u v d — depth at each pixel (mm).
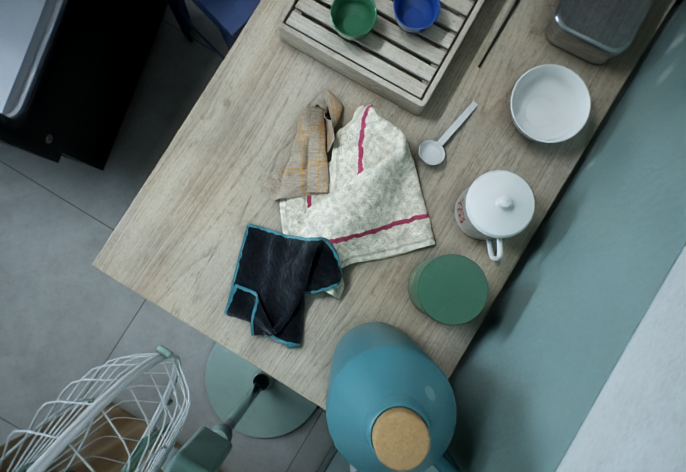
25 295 1546
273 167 822
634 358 428
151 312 1543
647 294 461
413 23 782
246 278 808
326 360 803
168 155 823
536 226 816
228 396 1499
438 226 816
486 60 832
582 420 444
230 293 804
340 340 785
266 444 1519
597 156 797
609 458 389
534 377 572
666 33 834
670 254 463
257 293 804
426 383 505
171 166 822
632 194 605
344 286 810
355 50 786
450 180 820
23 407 1526
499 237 721
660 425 361
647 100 736
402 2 775
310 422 1522
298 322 792
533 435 505
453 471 539
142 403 1526
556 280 669
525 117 817
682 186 512
